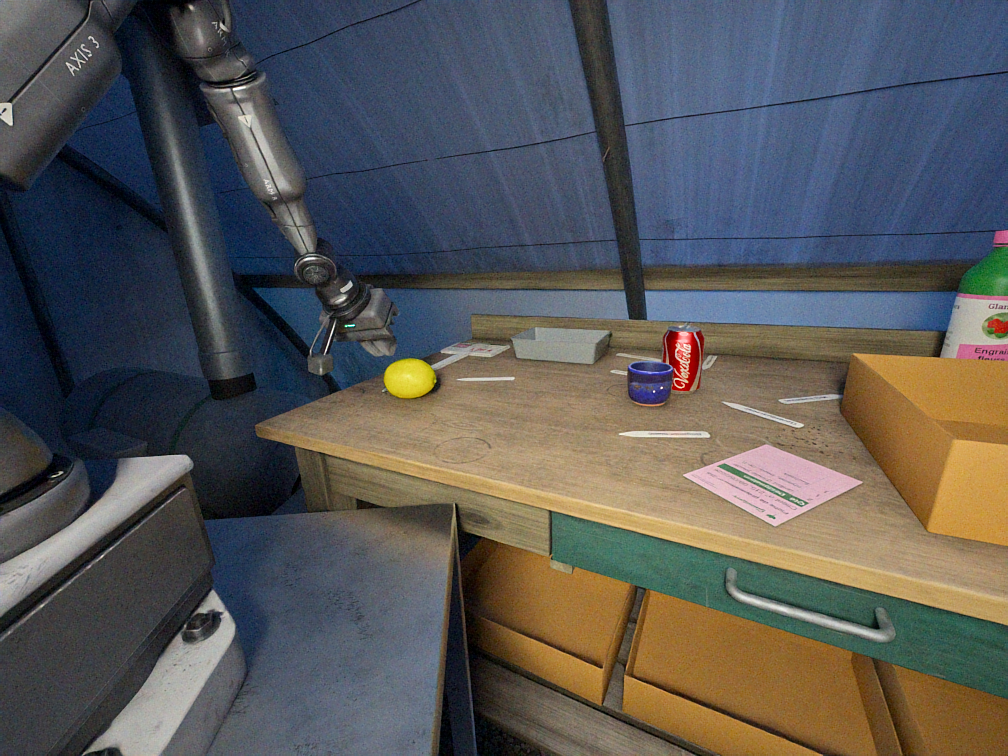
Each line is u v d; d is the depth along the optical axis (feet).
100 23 0.894
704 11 2.367
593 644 3.036
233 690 1.077
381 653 1.190
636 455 1.749
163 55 3.328
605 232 4.048
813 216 3.260
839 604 1.314
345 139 3.920
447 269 5.239
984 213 2.866
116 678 0.906
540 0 2.520
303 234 1.653
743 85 2.637
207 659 1.029
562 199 3.854
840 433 1.858
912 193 2.901
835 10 2.204
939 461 1.203
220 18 1.127
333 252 1.826
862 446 1.738
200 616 1.101
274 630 1.278
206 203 3.700
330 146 4.049
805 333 2.896
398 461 1.819
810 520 1.307
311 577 1.481
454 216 4.419
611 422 2.077
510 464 1.723
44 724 0.747
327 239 5.478
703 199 3.429
